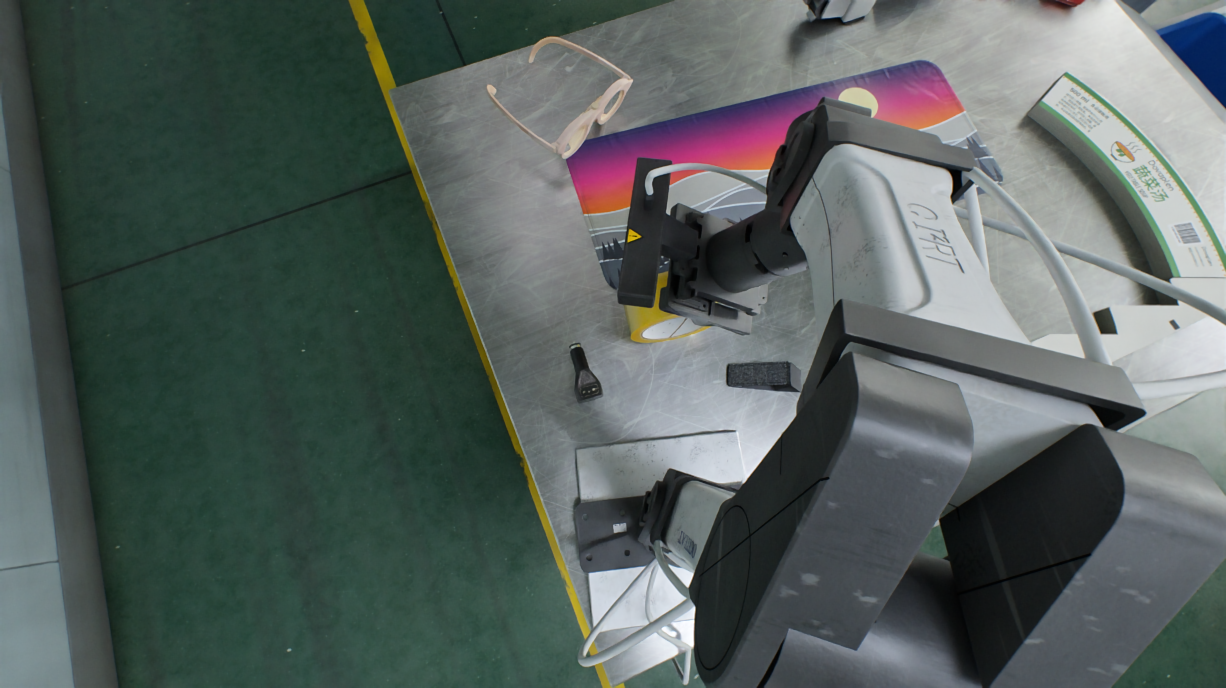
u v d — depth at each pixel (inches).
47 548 45.54
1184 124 28.01
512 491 52.47
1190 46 43.93
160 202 60.75
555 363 23.32
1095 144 26.52
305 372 55.42
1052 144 27.41
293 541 50.61
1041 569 5.04
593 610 20.05
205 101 64.93
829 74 28.37
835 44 28.98
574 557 21.02
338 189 61.84
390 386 55.22
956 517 6.38
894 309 6.22
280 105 65.04
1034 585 5.06
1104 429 4.93
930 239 7.47
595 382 22.20
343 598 49.29
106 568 49.51
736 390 23.18
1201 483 4.63
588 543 20.37
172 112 64.34
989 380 5.36
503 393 22.87
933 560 6.56
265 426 53.69
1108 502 4.60
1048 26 29.75
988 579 5.62
